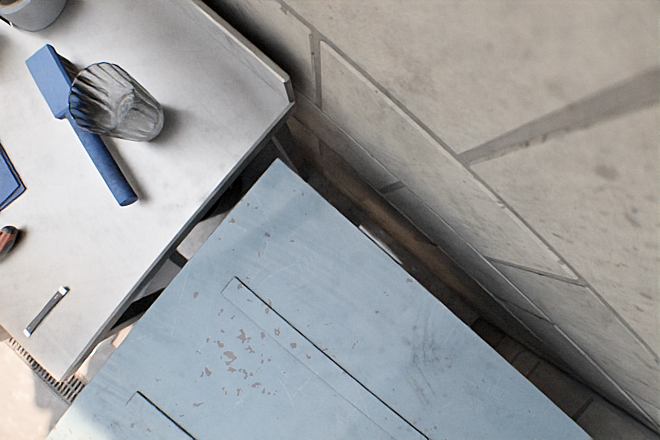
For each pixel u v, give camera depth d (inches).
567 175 6.92
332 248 14.10
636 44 3.70
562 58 4.73
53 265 15.38
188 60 15.39
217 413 14.10
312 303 14.12
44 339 15.43
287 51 13.87
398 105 10.70
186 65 15.39
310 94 17.02
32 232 15.32
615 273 8.65
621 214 6.52
